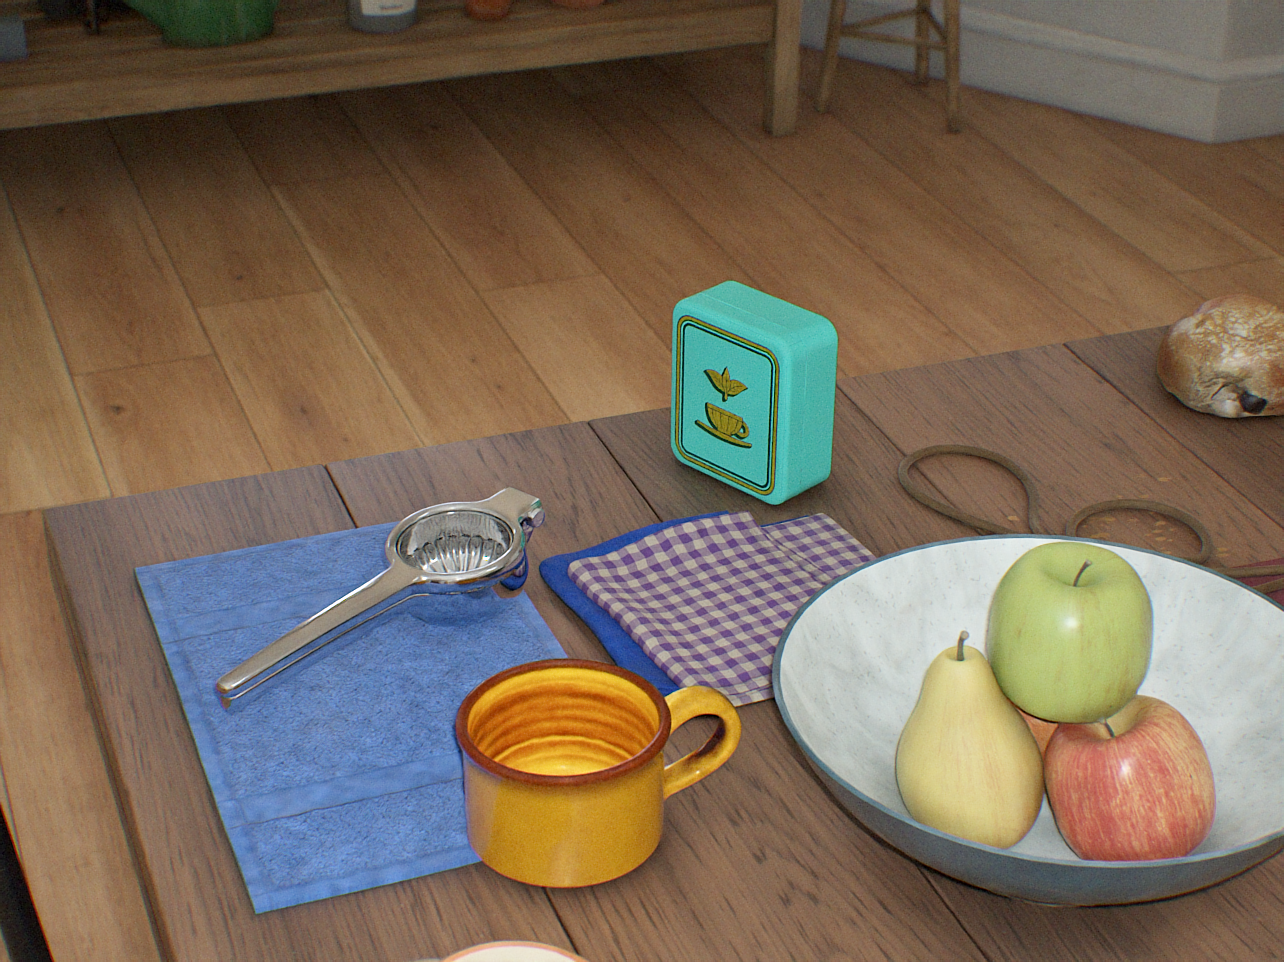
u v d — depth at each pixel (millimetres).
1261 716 1131
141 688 1229
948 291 3449
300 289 3439
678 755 1181
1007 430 1487
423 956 1047
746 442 1392
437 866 1096
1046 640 1042
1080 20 4056
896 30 4267
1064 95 4111
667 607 1285
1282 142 3986
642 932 1062
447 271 3499
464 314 3369
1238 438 1480
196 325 3331
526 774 1051
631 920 1070
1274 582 1310
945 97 4167
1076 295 3440
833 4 3999
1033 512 1383
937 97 4167
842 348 3280
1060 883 987
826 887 1091
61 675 2560
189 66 3595
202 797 1148
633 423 1491
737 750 1185
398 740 1182
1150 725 1052
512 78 4238
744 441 1393
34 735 2462
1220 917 1074
